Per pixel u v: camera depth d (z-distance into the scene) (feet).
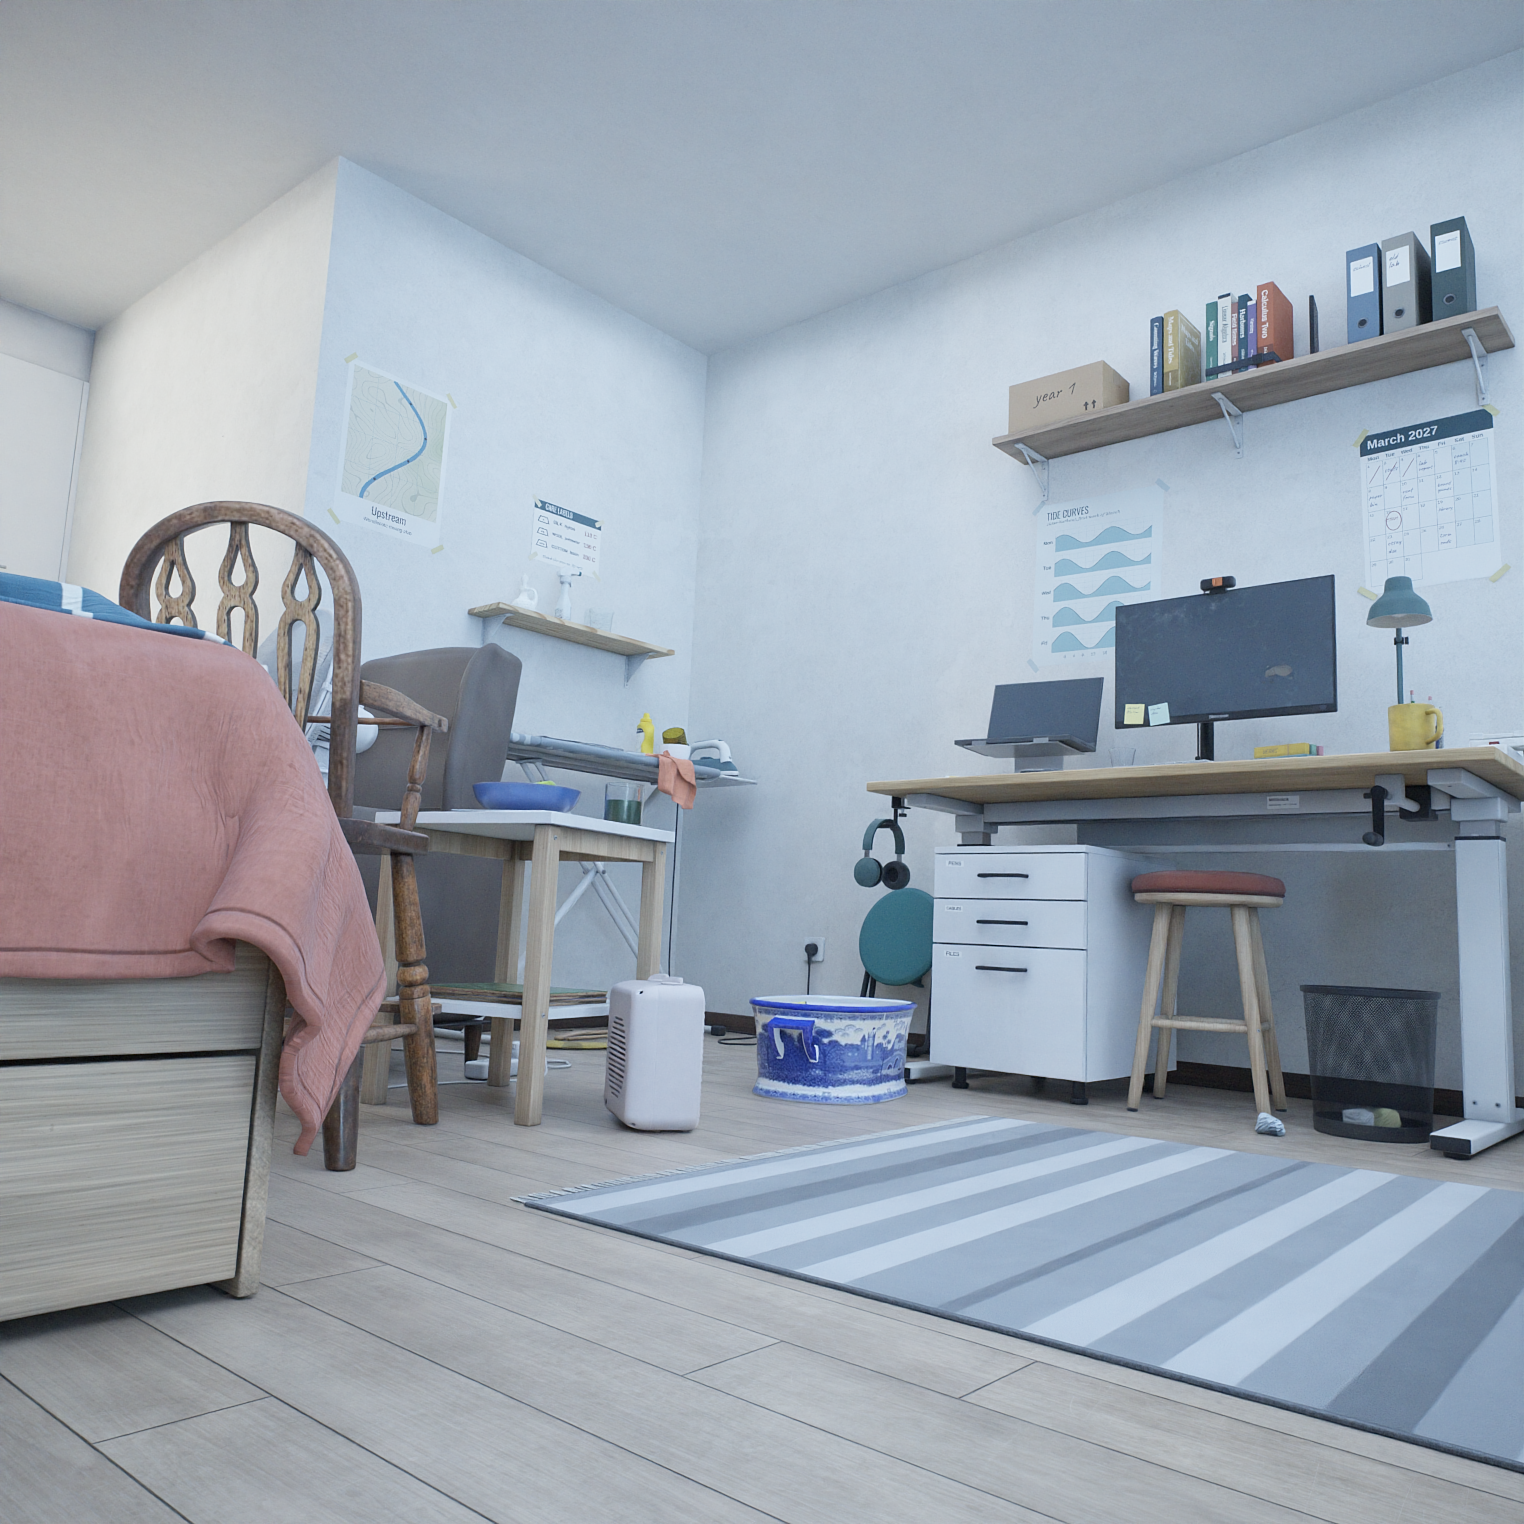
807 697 13.934
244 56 10.618
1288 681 9.395
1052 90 10.603
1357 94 10.489
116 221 13.278
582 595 13.982
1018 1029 9.116
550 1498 2.477
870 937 12.493
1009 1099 9.041
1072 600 11.872
